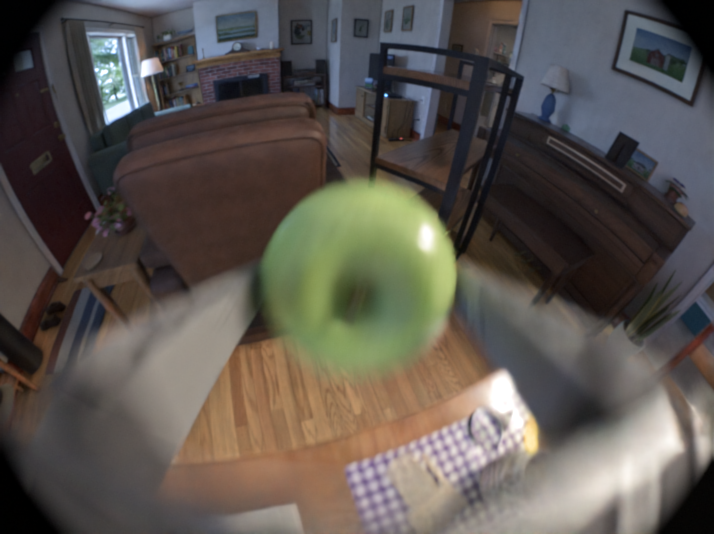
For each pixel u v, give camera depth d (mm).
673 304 874
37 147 1005
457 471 280
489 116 4384
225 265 722
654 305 866
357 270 80
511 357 58
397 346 81
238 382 1053
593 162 1051
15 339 661
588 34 918
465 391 371
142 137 430
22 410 585
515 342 57
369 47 3673
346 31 3368
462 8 2955
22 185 898
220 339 67
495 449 299
